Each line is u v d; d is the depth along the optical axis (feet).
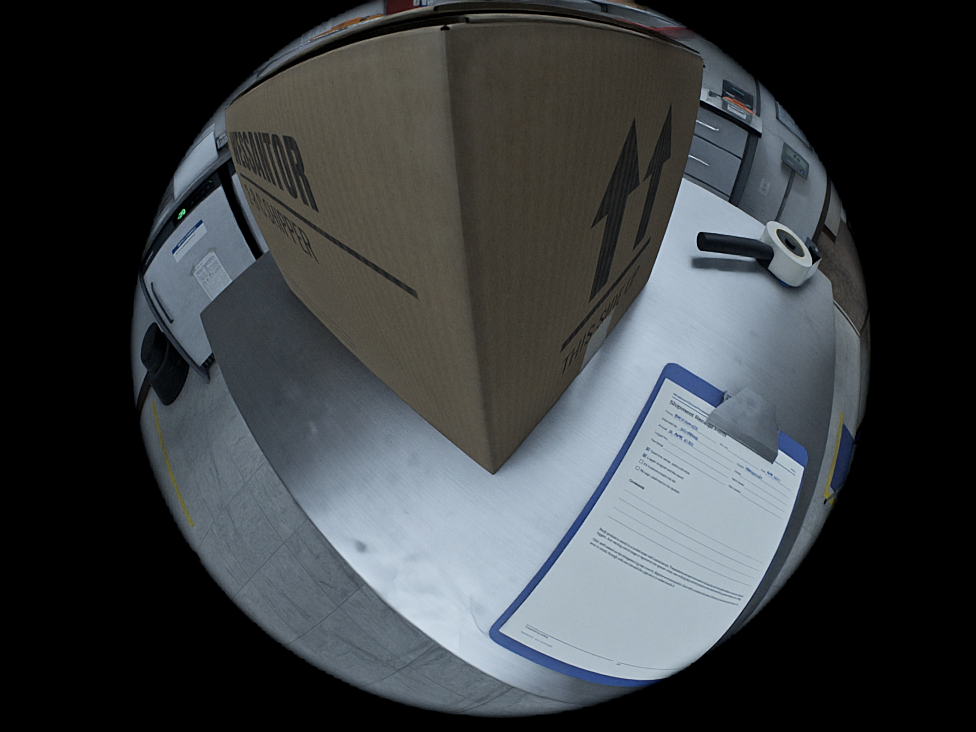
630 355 1.182
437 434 1.037
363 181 0.350
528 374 0.682
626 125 0.438
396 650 2.489
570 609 0.717
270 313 1.328
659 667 0.539
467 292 0.374
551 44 0.228
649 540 0.816
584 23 0.231
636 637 0.642
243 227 4.822
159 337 3.677
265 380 1.140
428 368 0.655
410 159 0.276
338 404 1.091
